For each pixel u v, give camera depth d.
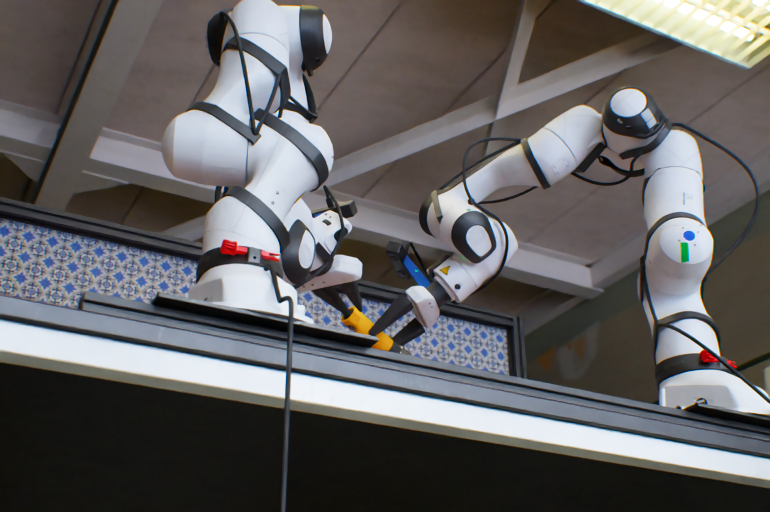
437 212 1.985
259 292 1.225
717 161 4.936
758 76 4.331
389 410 1.248
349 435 1.436
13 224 2.488
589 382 5.791
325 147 1.447
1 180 5.101
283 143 1.421
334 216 1.787
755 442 1.524
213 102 1.447
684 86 4.395
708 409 1.497
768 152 4.846
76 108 4.212
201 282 1.310
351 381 1.237
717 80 4.357
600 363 5.739
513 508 1.836
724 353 4.890
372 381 1.242
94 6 3.937
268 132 1.426
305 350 1.229
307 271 1.648
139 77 4.341
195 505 1.817
